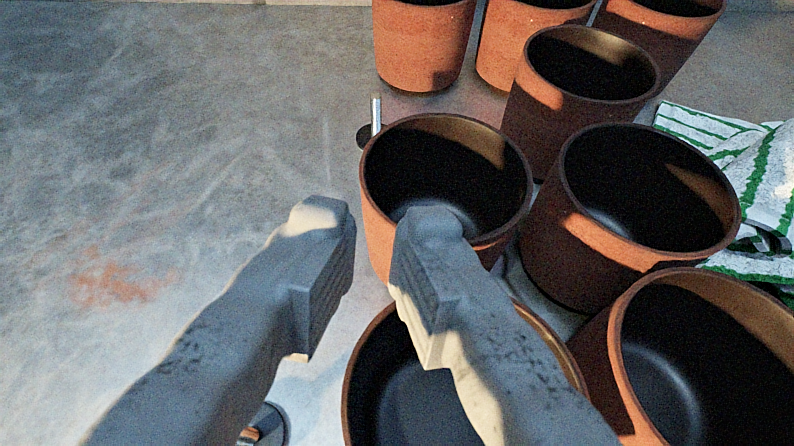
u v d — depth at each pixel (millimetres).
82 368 200
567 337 217
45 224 248
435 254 108
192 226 251
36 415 187
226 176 276
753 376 163
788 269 218
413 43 287
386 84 341
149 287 226
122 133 297
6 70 335
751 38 404
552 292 218
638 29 283
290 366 204
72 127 298
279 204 263
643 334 200
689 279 157
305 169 282
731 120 317
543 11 268
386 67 318
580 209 169
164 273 232
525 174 182
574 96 214
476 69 344
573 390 75
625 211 239
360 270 237
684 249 197
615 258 169
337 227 108
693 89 351
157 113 310
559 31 258
